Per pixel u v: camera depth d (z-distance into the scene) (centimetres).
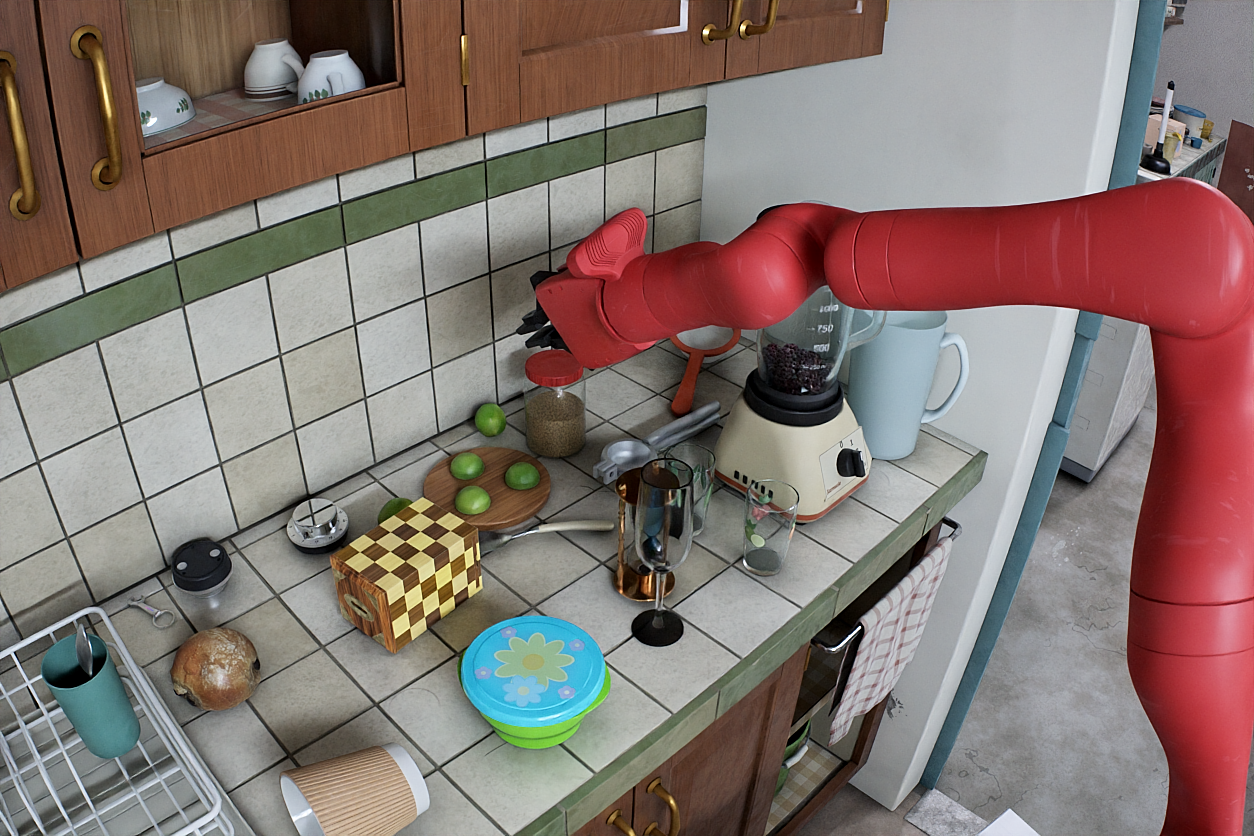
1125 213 45.4
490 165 121.0
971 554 143.4
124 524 102.6
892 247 58.5
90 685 75.9
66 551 97.6
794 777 176.6
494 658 90.0
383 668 98.3
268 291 105.6
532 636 92.7
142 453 101.0
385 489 124.9
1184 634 45.5
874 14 112.9
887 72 120.6
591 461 130.7
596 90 85.8
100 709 77.8
